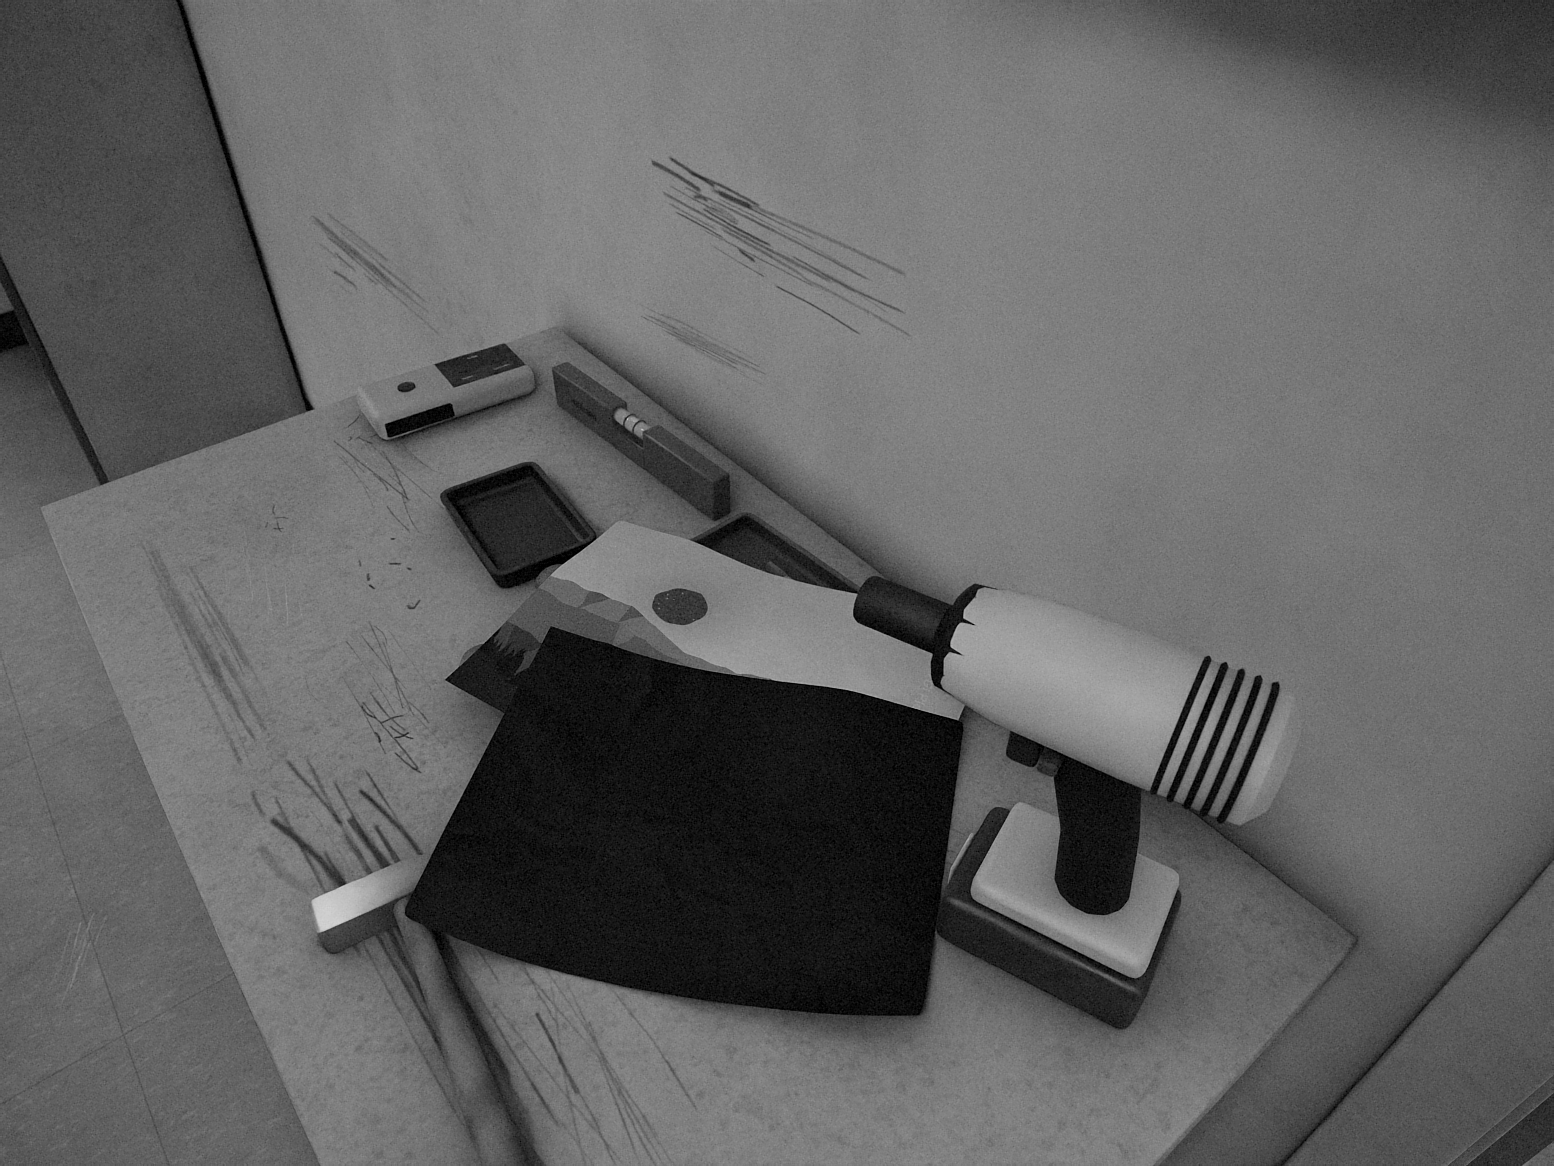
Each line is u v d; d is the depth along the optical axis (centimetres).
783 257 74.3
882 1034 52.8
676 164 80.0
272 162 176.1
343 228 158.1
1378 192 41.2
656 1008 53.8
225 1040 137.4
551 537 81.8
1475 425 41.9
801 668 69.2
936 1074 51.3
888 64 58.9
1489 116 37.0
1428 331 41.9
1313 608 51.7
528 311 114.5
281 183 176.9
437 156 117.0
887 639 71.3
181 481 87.8
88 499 85.9
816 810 62.8
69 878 155.5
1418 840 52.3
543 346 104.7
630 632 71.1
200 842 61.1
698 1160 48.3
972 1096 50.5
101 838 160.9
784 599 75.2
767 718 66.8
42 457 238.2
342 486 87.2
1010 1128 49.4
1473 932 51.8
